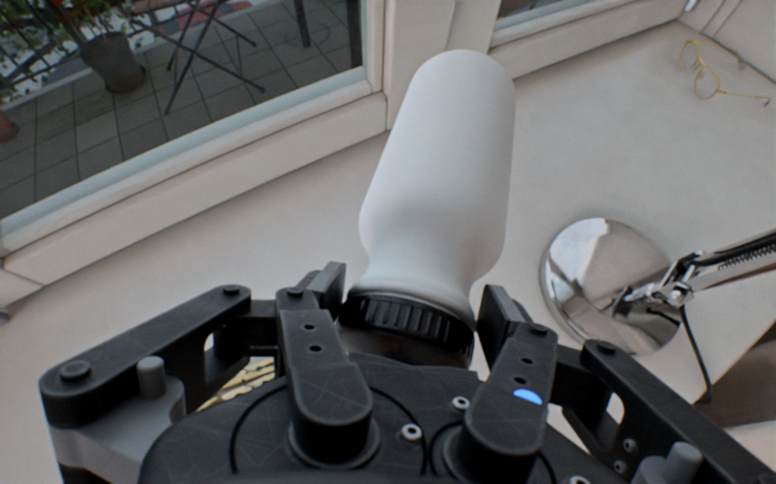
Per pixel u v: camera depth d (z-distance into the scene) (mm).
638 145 469
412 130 176
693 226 406
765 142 470
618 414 313
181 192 371
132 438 56
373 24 333
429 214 146
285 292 108
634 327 325
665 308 333
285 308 97
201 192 388
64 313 374
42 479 294
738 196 425
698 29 599
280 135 389
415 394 69
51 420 54
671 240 398
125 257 407
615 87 526
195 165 368
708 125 487
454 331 127
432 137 166
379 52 365
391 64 371
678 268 302
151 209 368
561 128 485
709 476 54
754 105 508
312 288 116
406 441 56
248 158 382
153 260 404
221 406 59
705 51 575
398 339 122
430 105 182
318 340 74
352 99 405
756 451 292
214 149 365
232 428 55
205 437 52
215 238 416
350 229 416
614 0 494
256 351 104
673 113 499
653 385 77
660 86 528
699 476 55
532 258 393
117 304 379
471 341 134
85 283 392
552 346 93
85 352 65
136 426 59
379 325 124
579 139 475
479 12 376
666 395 73
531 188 437
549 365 74
